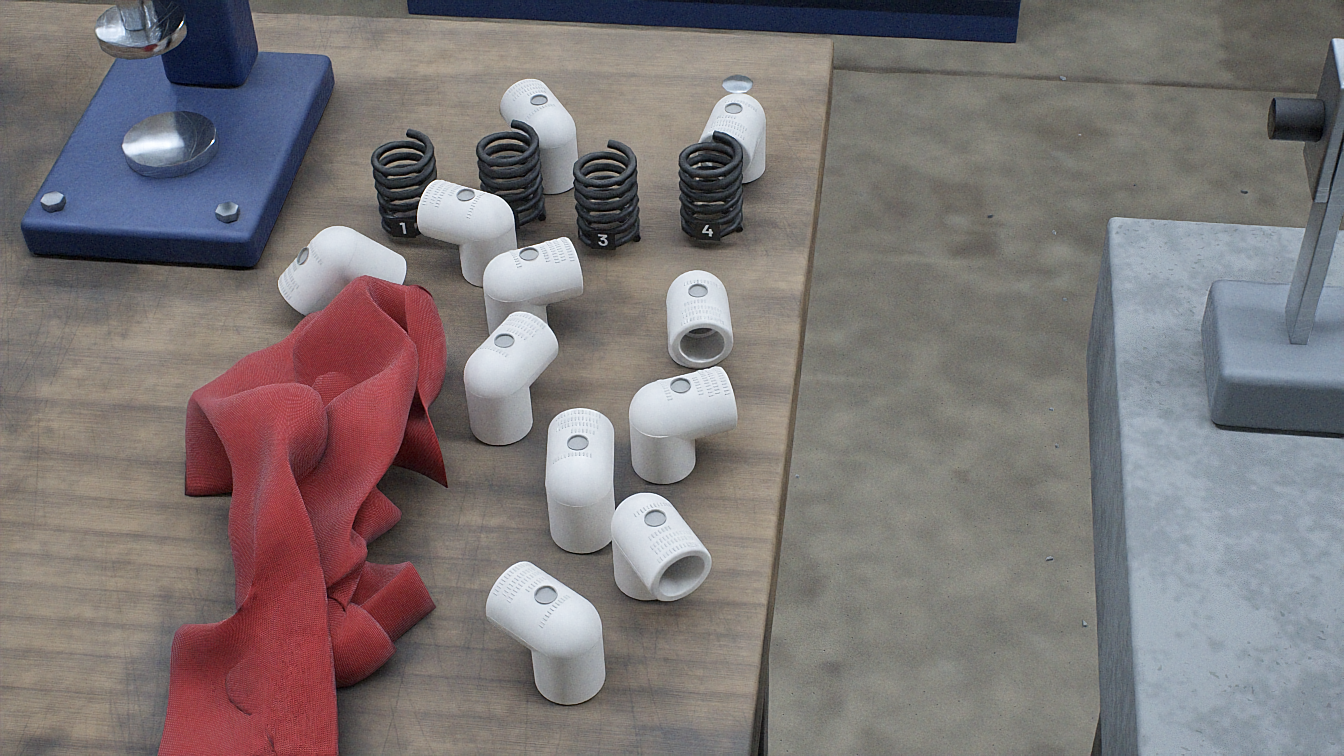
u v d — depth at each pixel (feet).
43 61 3.578
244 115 3.313
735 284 3.068
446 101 3.451
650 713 2.466
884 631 6.303
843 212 7.884
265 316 3.042
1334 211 2.685
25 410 2.902
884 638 6.282
